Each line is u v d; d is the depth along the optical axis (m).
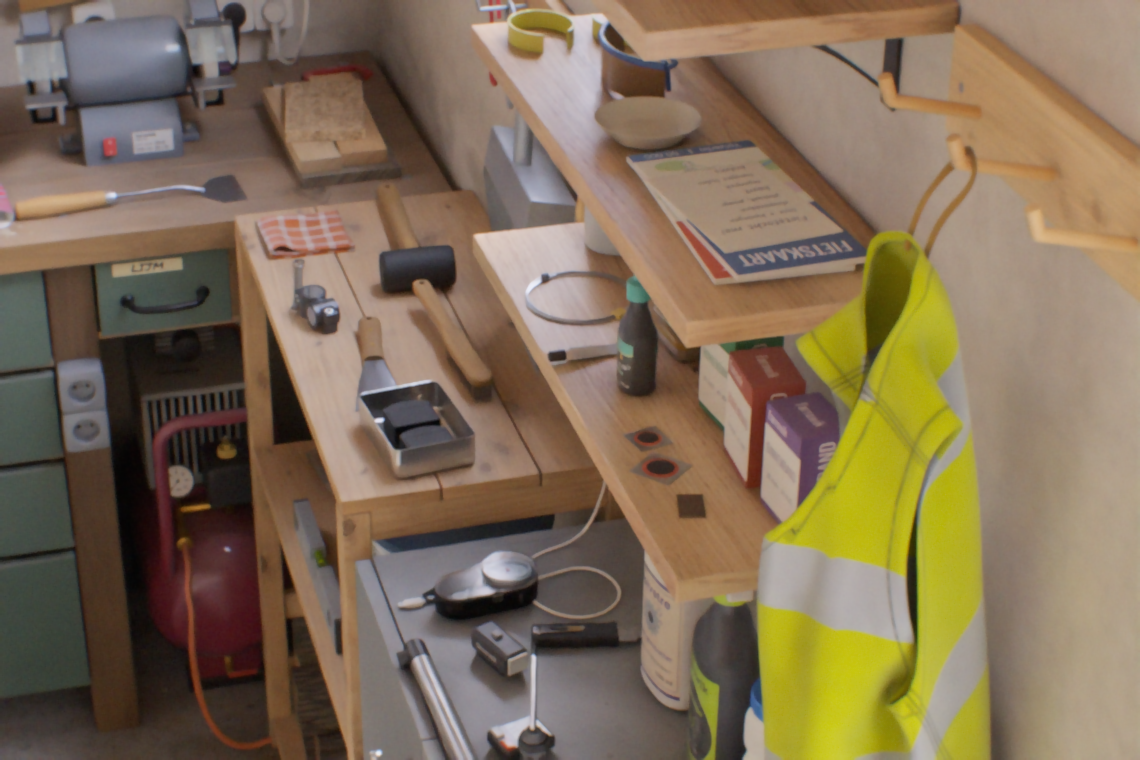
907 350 1.421
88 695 3.616
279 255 2.956
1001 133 1.489
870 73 1.738
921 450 1.421
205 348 3.608
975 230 1.592
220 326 3.645
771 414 1.785
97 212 3.135
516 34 2.116
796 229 1.735
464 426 2.518
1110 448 1.436
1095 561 1.476
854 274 1.696
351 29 3.691
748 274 1.669
